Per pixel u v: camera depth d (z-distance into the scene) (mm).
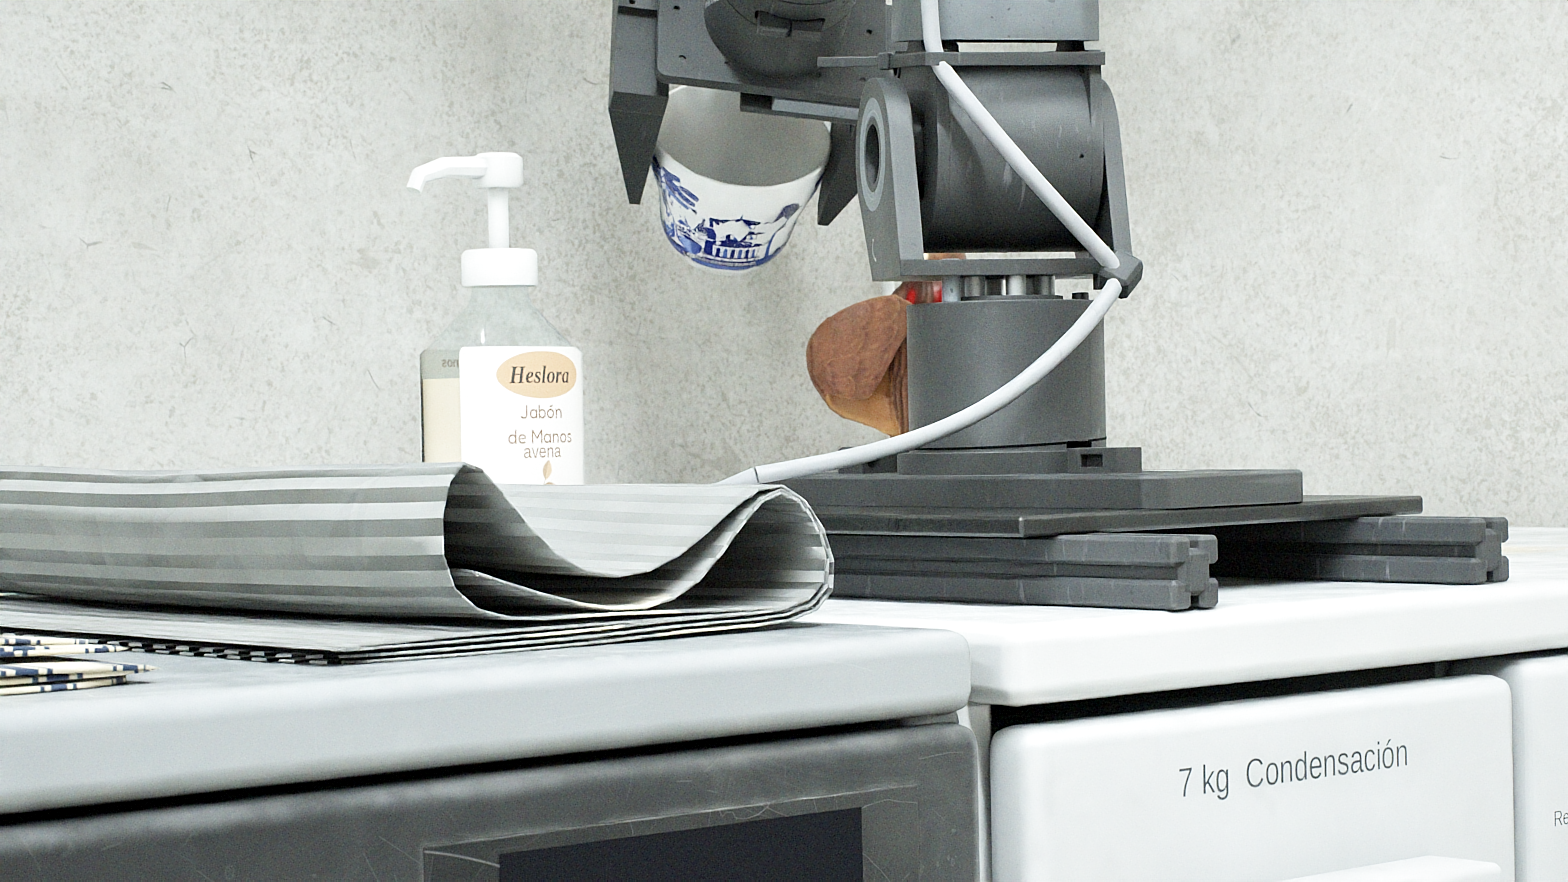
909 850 776
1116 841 827
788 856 750
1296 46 1515
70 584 871
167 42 1336
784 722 754
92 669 663
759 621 806
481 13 1444
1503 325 1426
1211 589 859
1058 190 993
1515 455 1422
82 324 1308
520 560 774
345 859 668
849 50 1359
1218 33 1553
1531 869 950
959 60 976
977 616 845
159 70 1333
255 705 657
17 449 1288
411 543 740
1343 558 979
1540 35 1407
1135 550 858
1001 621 822
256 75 1365
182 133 1340
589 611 773
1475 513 1440
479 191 1443
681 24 1348
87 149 1310
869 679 771
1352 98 1490
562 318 1474
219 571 804
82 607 891
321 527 766
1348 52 1491
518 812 698
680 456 1520
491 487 744
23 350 1290
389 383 1409
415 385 1418
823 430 1582
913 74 1012
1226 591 939
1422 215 1459
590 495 845
